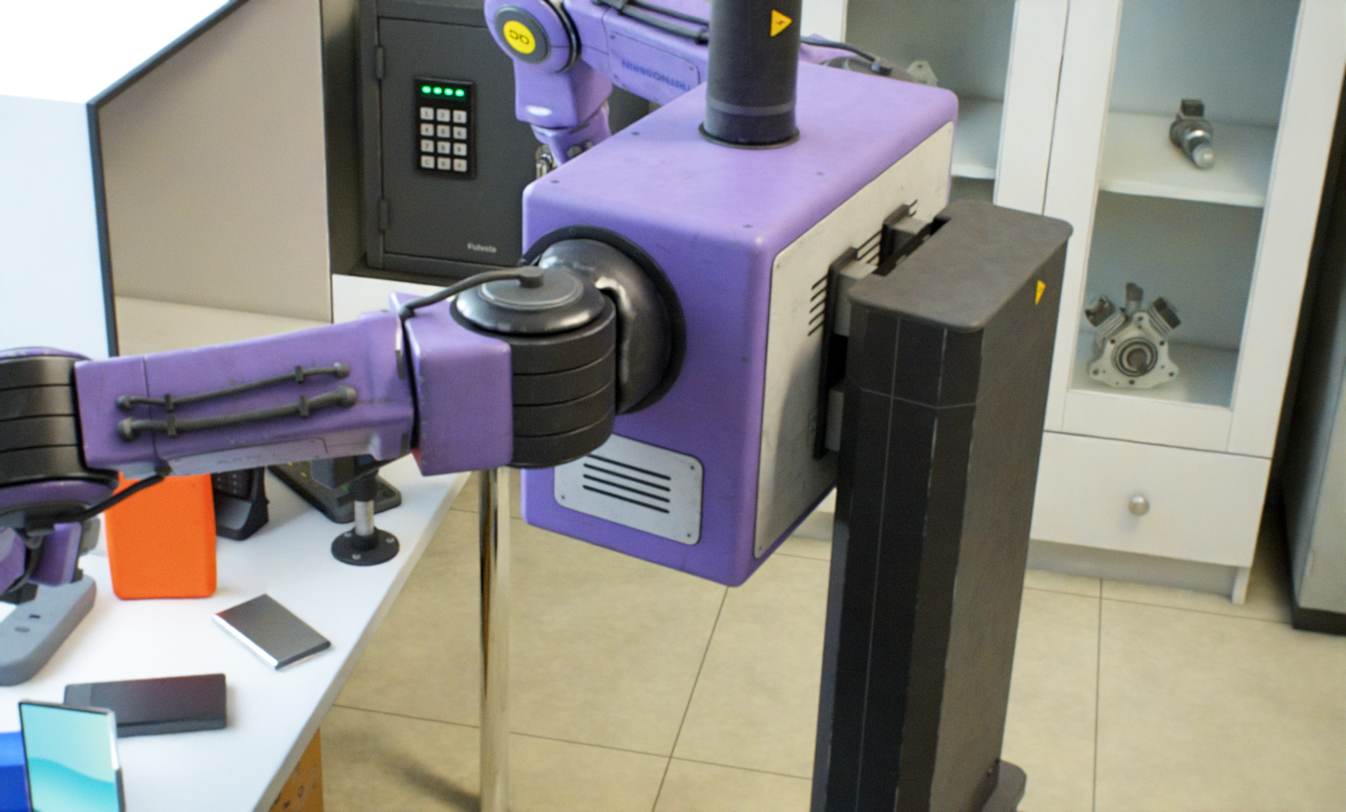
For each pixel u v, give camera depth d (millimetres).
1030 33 3085
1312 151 3074
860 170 1357
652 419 1321
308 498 2129
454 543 3529
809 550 3548
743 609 3376
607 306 1235
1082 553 3486
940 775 1446
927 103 1468
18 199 1873
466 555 3496
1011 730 3105
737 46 1348
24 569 1549
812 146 1381
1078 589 3465
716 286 1260
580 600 3384
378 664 3203
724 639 3297
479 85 3311
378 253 3475
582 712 3109
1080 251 3214
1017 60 3106
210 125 2424
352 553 2037
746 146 1373
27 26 2003
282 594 1977
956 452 1316
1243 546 3370
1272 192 3112
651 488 1341
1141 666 3268
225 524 2059
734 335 1267
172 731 1775
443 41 3291
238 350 1187
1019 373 1378
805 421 1369
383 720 3075
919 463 1319
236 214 2468
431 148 3361
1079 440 3350
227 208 2467
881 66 1602
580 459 1360
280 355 1188
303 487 2137
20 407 1159
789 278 1283
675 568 1360
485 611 2714
